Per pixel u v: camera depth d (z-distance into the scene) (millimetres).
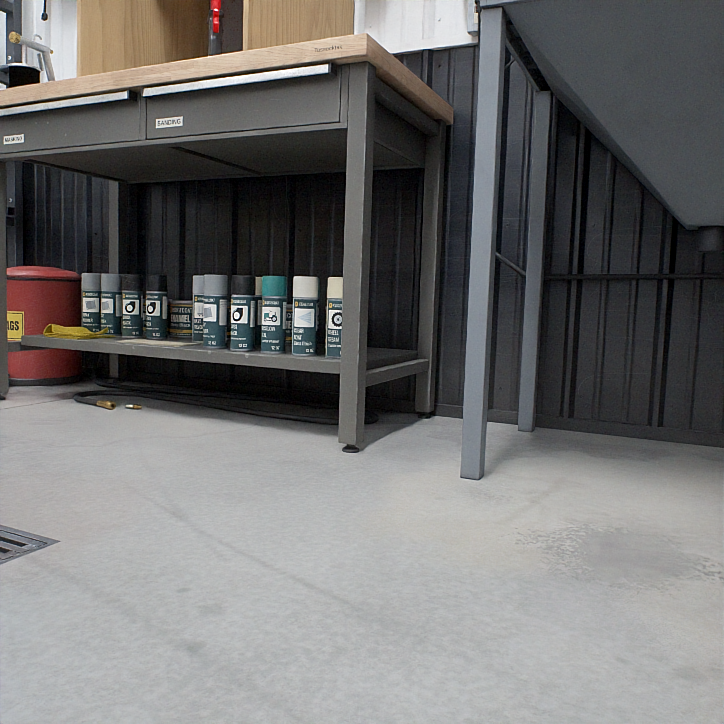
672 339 1729
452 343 1984
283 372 2221
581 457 1530
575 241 1796
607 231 1775
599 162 1773
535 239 1753
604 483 1317
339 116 1451
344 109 1443
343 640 689
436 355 2008
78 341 1959
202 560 880
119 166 2098
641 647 692
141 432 1639
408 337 2043
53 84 1759
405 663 649
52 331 2070
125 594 774
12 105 1848
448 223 1962
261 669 631
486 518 1086
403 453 1514
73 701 570
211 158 1925
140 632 690
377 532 1007
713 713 581
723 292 1670
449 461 1454
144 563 864
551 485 1291
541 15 1206
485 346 1282
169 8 2063
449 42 1901
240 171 2125
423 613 754
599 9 1165
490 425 1879
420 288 1921
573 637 709
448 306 1981
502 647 685
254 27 1566
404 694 598
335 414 1970
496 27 1229
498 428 1839
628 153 1293
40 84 1780
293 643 680
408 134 1763
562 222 1825
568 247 1823
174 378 2420
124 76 1653
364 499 1166
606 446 1654
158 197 2418
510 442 1666
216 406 1983
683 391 1726
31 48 2394
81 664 627
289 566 871
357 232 1451
